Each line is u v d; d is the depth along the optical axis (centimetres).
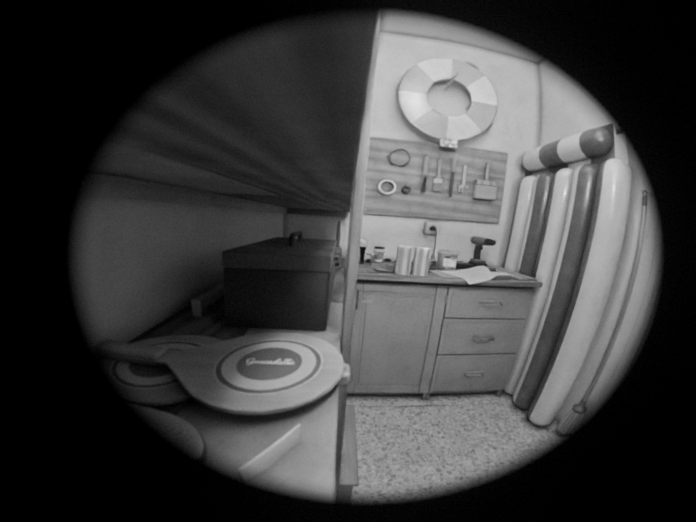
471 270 137.2
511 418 119.8
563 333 105.7
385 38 134.2
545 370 117.0
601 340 101.7
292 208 149.1
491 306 124.7
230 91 9.8
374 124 144.8
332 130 14.8
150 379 29.6
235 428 25.1
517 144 151.8
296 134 15.9
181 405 27.5
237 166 27.5
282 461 21.5
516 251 151.3
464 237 161.3
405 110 134.6
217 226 73.3
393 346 125.9
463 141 149.7
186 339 42.2
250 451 22.2
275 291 50.5
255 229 105.8
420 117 135.7
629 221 93.0
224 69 8.0
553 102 135.1
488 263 165.8
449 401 135.2
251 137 16.7
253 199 86.5
